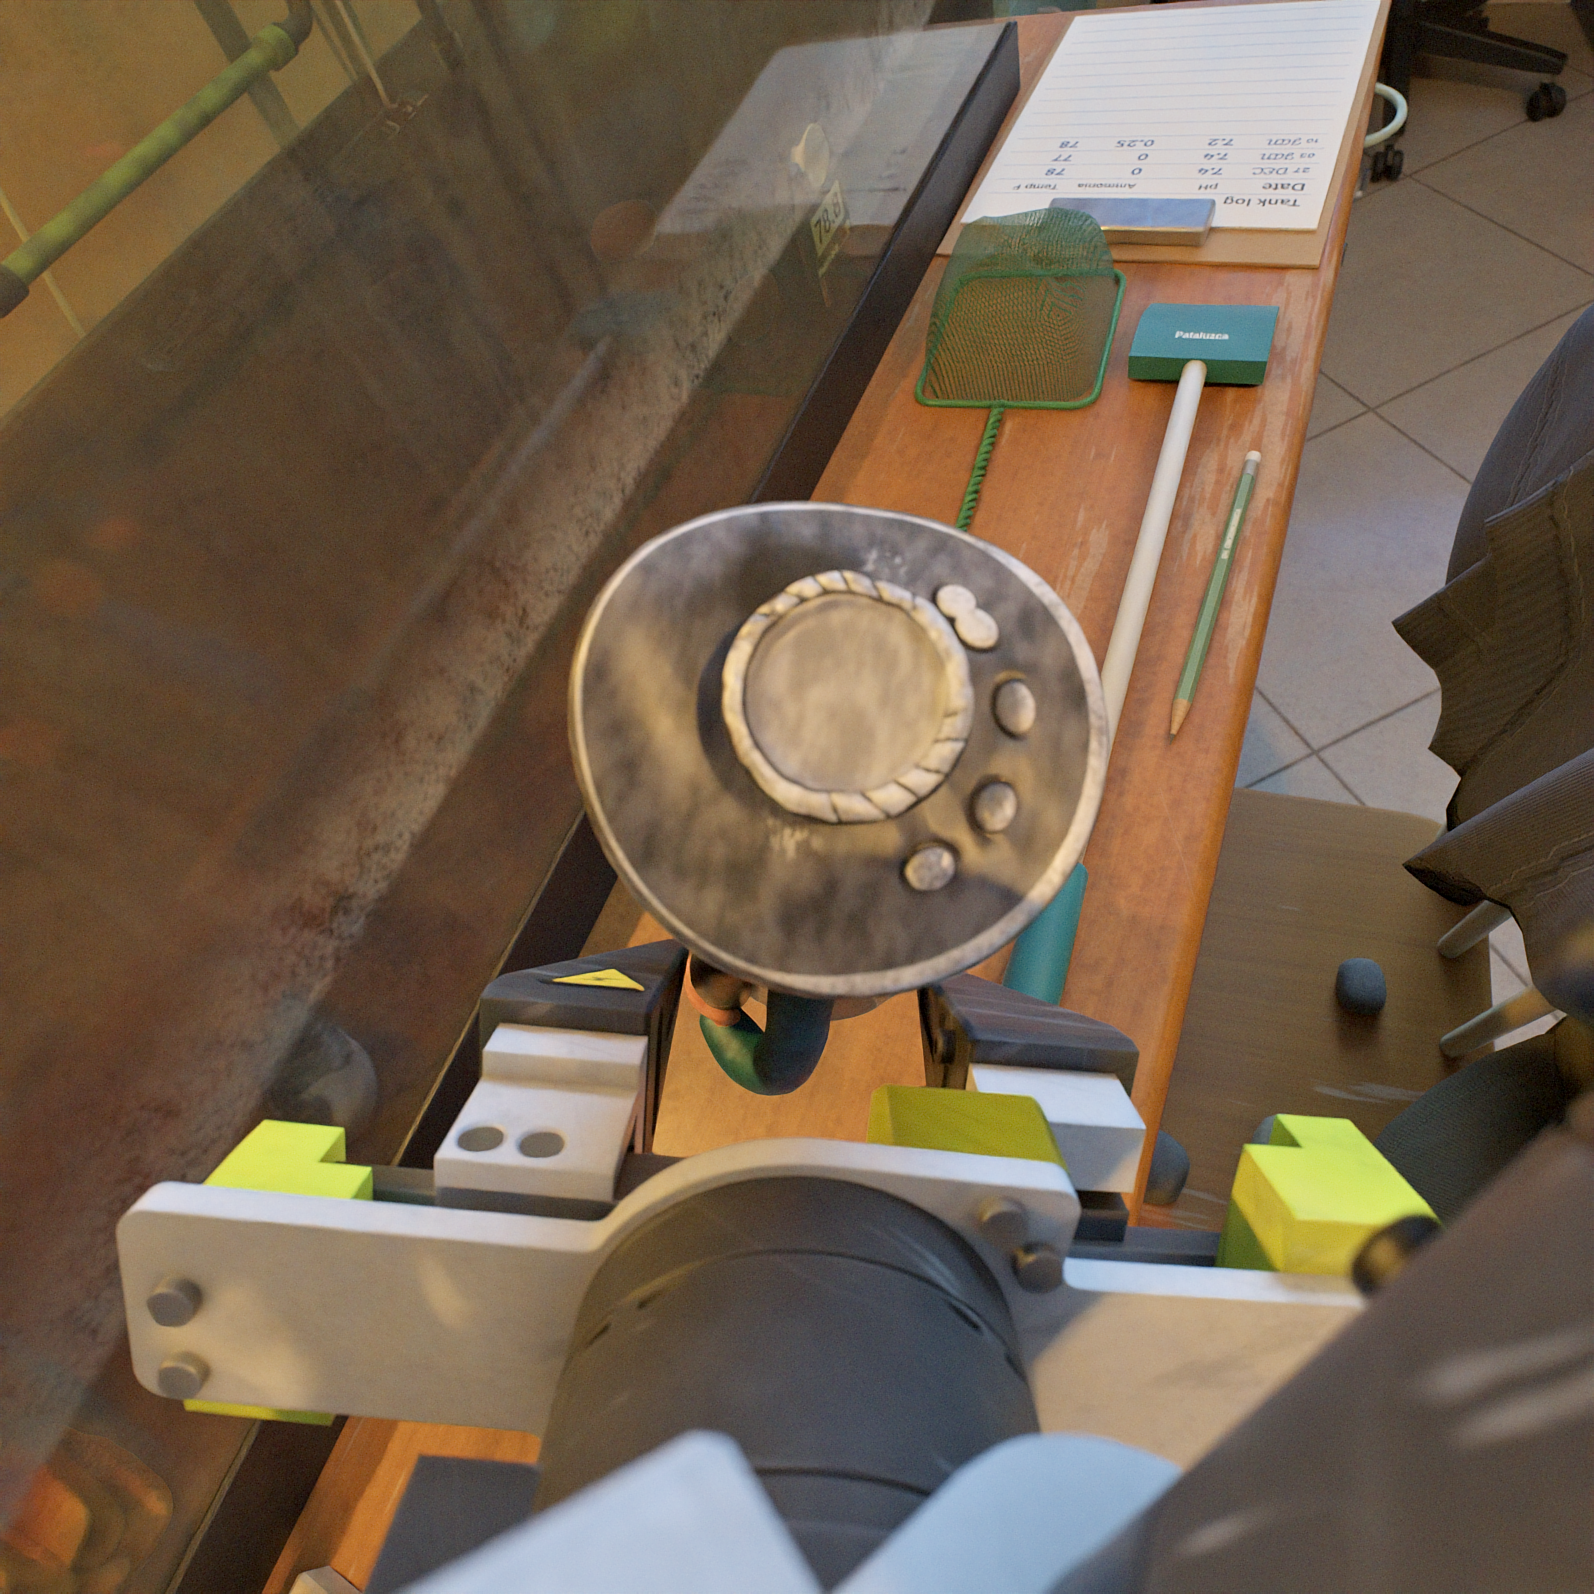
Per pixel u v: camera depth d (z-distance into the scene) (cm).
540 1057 13.6
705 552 11.6
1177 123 62.4
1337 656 124.4
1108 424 50.2
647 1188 11.2
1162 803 38.5
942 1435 8.0
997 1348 9.6
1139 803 38.8
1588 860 28.5
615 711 10.9
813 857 10.9
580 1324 10.4
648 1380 8.5
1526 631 38.6
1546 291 148.6
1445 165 170.0
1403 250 161.1
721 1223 10.2
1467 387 142.4
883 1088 12.6
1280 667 125.6
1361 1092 58.6
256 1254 11.1
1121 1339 11.3
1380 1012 60.7
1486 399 140.4
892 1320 9.0
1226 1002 63.3
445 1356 11.4
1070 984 35.7
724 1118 36.2
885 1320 8.9
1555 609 37.5
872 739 10.0
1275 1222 12.0
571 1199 11.9
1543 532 37.0
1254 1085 60.3
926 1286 9.6
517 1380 11.5
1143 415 49.9
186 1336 11.4
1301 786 116.5
